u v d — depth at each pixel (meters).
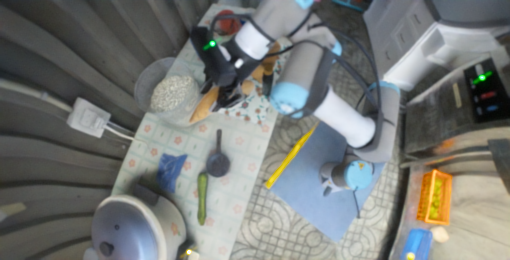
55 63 0.280
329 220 0.616
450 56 0.856
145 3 0.495
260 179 1.339
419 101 1.205
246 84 0.419
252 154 0.595
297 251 1.176
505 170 0.499
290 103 0.234
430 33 0.822
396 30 1.230
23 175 0.272
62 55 0.281
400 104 1.500
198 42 0.266
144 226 0.354
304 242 1.194
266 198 1.297
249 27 0.263
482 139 0.628
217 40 0.745
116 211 0.353
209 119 0.636
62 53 0.279
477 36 0.728
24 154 0.255
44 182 0.303
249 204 1.287
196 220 0.536
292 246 1.189
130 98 0.577
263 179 1.339
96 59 0.408
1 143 0.232
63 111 0.331
